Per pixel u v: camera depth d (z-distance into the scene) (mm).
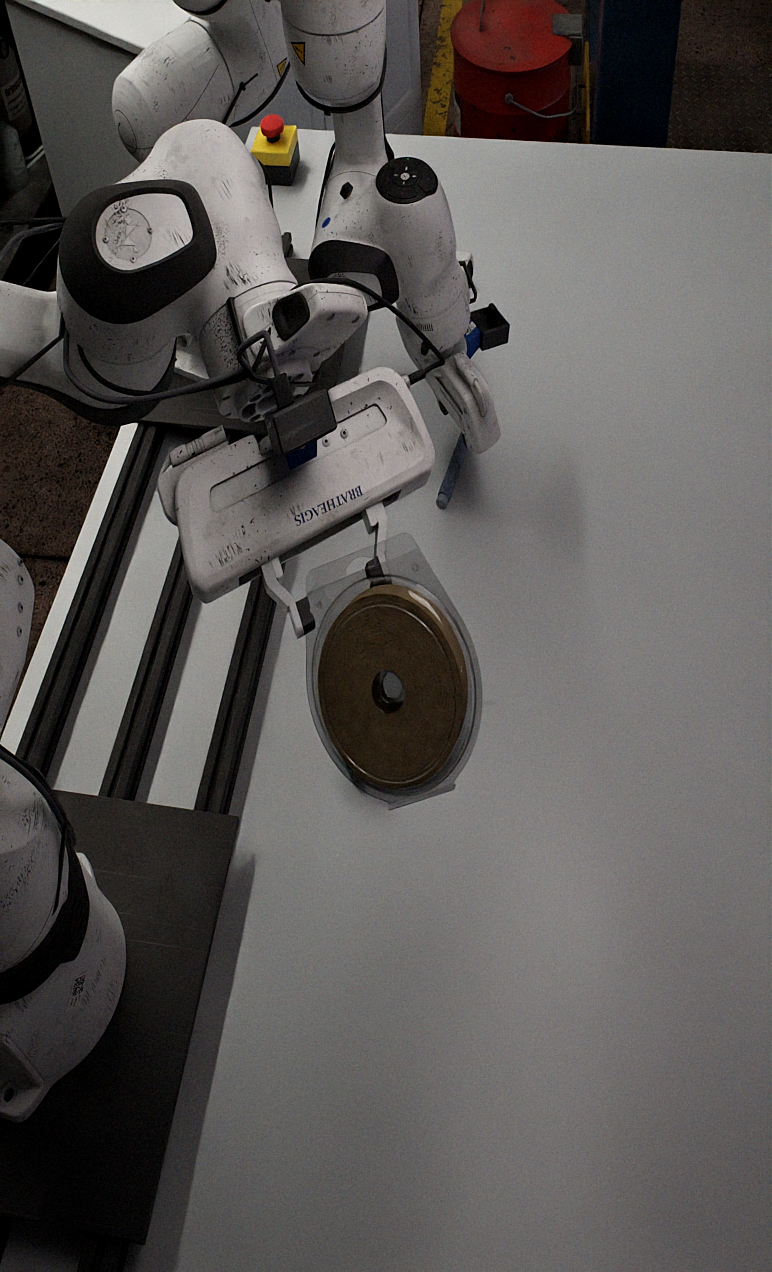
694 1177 873
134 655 1211
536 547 1279
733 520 1290
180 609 1213
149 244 729
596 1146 890
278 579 737
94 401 811
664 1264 837
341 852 1057
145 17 2107
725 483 1326
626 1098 911
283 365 760
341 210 1180
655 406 1414
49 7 2156
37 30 2245
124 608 1252
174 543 1309
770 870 1025
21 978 832
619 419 1402
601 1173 877
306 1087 928
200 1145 904
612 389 1437
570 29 2877
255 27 1196
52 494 2565
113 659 1209
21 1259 860
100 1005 922
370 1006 966
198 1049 951
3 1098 893
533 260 1614
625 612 1215
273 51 1254
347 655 736
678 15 2288
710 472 1338
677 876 1026
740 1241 844
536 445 1381
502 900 1020
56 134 2404
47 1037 880
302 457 740
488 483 1345
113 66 2145
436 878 1036
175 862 1020
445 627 721
